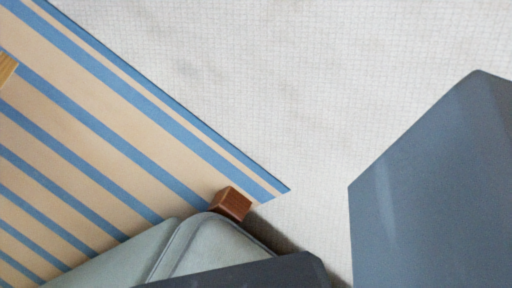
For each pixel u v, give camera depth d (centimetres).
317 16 215.8
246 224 290.9
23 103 291.9
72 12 250.9
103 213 321.2
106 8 244.0
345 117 236.7
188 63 246.5
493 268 9.2
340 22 214.2
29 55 272.1
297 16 218.3
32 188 329.0
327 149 248.7
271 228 286.8
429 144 10.4
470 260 9.5
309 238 282.3
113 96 269.8
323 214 270.5
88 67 264.6
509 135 9.8
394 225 10.6
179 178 286.5
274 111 246.3
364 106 231.0
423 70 214.4
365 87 226.1
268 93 242.1
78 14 250.5
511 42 198.5
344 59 222.2
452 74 211.7
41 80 278.8
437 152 10.3
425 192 10.3
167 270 265.9
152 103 264.6
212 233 270.6
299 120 244.8
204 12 230.1
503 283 9.1
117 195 308.8
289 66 231.6
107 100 272.4
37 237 355.1
